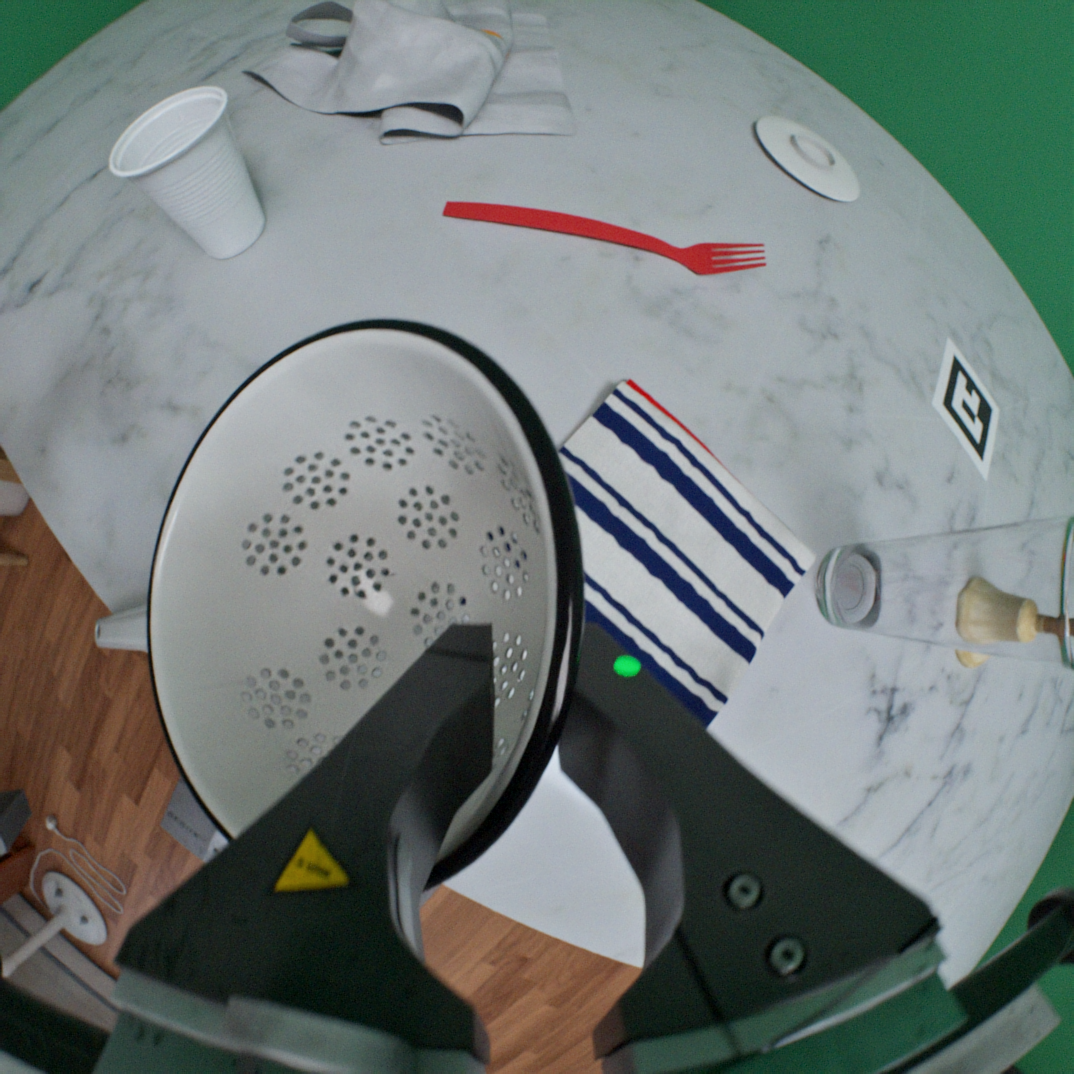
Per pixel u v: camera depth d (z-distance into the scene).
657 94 0.250
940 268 0.294
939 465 0.276
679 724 0.070
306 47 0.188
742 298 0.250
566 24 0.241
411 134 0.217
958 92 0.200
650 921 0.055
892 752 0.263
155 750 0.824
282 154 0.205
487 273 0.226
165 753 0.829
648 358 0.238
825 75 0.285
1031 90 0.147
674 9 0.264
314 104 0.204
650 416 0.221
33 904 0.665
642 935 0.231
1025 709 0.300
